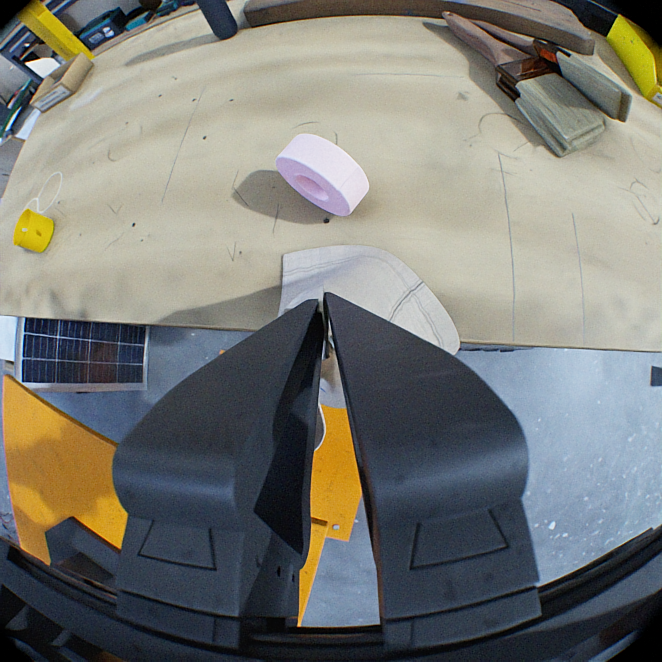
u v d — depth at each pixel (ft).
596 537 2.540
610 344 0.698
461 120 0.825
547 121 0.703
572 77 0.641
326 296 0.322
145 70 1.095
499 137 0.802
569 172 0.755
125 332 3.302
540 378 2.946
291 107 0.918
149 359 3.659
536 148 0.779
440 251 0.805
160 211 0.956
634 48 0.550
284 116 0.918
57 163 1.131
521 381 2.982
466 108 0.826
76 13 3.593
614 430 2.690
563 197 0.755
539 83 0.693
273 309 0.860
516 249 0.772
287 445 0.246
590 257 0.729
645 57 0.512
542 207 0.766
